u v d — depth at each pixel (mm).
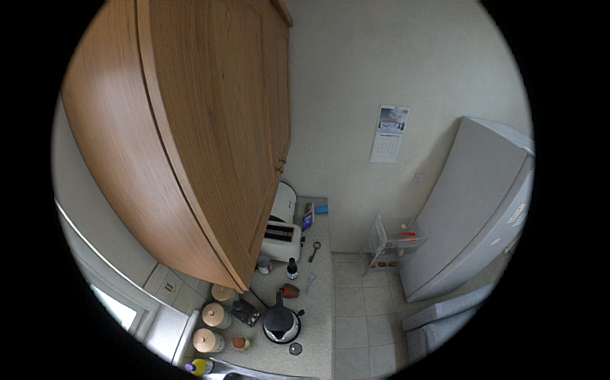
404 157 1113
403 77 858
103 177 215
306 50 868
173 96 145
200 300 563
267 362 430
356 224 1516
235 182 313
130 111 139
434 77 817
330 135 1107
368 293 1336
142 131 149
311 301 694
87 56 106
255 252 429
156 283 362
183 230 238
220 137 256
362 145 1113
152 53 109
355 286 1422
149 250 350
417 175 1162
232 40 250
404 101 927
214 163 233
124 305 323
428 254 1071
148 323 377
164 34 116
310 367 409
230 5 222
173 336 377
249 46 325
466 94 813
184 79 157
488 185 625
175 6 116
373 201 1349
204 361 335
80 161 201
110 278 301
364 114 1007
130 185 205
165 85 132
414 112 948
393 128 1017
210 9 175
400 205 1343
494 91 738
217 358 416
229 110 271
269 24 446
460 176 871
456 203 880
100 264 282
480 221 642
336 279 1512
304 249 972
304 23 793
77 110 148
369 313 1157
